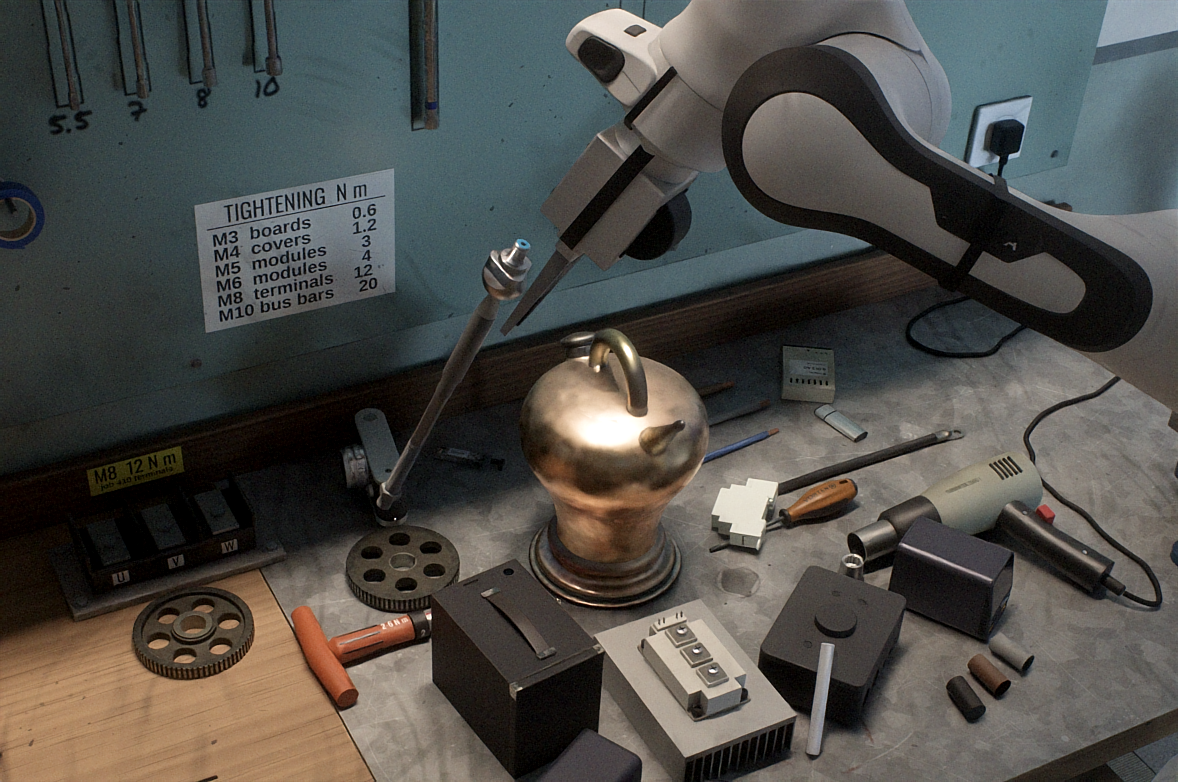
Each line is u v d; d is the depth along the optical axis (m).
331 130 1.623
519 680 1.417
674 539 1.737
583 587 1.658
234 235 1.639
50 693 1.541
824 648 1.499
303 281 1.708
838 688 1.512
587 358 1.623
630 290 1.957
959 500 1.719
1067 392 1.983
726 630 1.638
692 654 1.501
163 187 1.574
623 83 1.047
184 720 1.520
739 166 0.937
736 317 2.024
